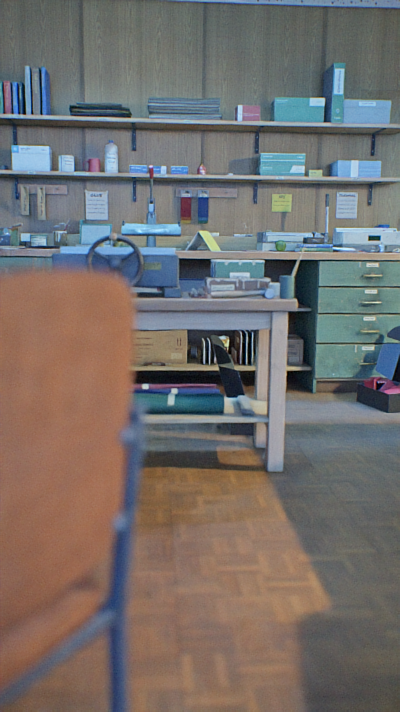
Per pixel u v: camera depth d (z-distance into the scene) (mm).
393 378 4226
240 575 1937
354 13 4664
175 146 4717
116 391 863
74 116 4396
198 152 4734
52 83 4599
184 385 3034
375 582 1910
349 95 4746
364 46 4702
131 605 1770
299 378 4784
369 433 3451
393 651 1588
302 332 4691
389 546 2142
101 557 907
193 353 4702
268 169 4583
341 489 2640
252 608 1763
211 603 1784
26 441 719
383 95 4762
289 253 4187
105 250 2878
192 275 4816
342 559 2046
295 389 4508
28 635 834
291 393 4381
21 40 4544
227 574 1942
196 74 4653
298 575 1942
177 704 1394
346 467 2907
